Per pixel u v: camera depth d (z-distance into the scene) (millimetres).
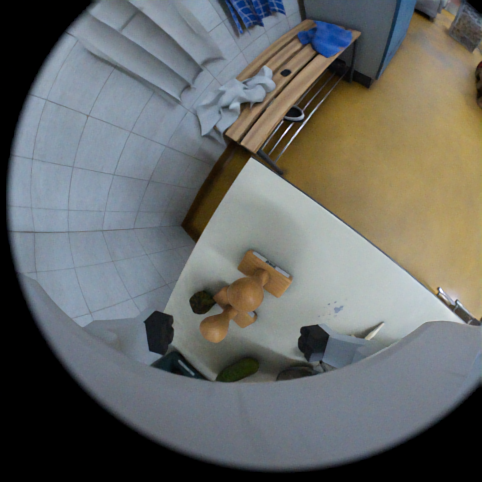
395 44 514
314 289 164
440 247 669
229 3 263
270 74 517
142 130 446
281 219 178
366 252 153
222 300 173
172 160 677
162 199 756
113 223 508
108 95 238
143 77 284
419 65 714
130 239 579
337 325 152
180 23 233
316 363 151
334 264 161
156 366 141
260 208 185
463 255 592
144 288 445
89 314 160
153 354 241
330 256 162
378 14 288
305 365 154
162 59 297
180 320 214
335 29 456
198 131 707
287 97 517
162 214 814
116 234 520
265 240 182
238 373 144
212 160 940
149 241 681
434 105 700
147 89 356
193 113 610
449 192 671
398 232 765
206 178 994
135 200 589
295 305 167
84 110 184
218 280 195
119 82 244
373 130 834
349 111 877
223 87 529
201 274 202
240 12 333
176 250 793
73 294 147
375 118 832
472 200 596
